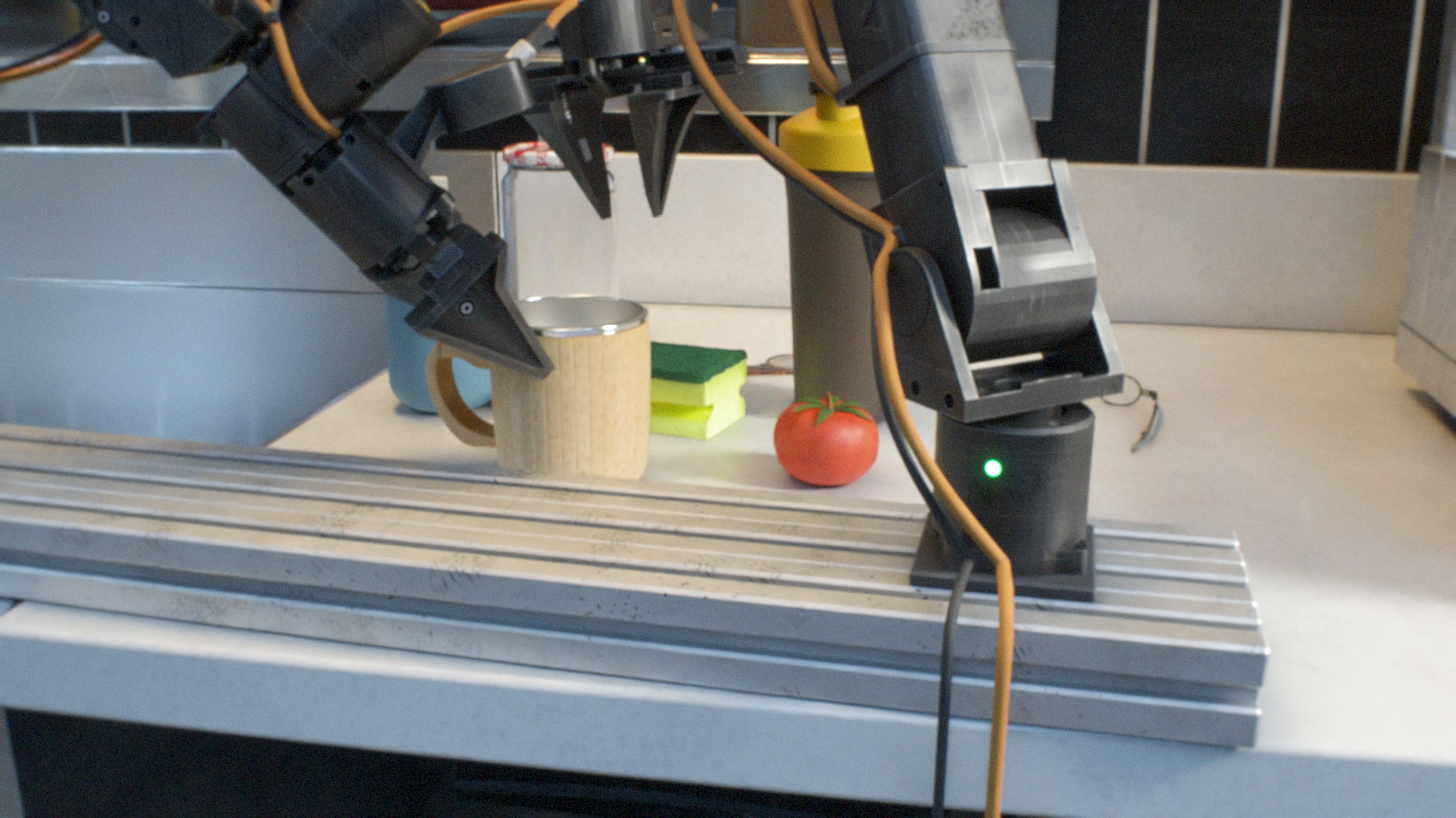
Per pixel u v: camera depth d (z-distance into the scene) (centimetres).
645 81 79.9
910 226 52.4
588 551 56.3
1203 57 109.7
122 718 58.3
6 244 131.8
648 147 80.3
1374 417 88.5
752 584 53.1
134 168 127.0
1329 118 109.2
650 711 53.3
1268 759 49.3
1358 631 58.0
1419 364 88.6
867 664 51.8
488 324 68.6
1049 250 51.6
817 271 83.4
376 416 88.6
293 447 82.4
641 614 53.2
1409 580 63.2
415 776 114.9
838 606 51.2
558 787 116.5
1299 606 60.5
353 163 66.3
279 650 56.4
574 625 54.9
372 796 106.3
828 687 52.1
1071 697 49.8
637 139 80.2
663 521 59.5
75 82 126.8
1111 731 49.8
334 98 64.8
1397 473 77.8
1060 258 51.7
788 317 116.5
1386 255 109.2
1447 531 69.1
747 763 53.2
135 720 58.2
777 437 75.2
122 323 114.6
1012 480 51.1
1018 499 51.3
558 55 118.7
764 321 115.0
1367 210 108.5
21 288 129.2
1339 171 109.6
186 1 61.8
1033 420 51.8
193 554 57.7
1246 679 48.0
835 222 81.8
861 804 112.2
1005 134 52.5
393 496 62.5
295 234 126.0
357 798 103.5
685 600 52.5
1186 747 49.7
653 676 53.8
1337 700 52.2
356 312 118.5
